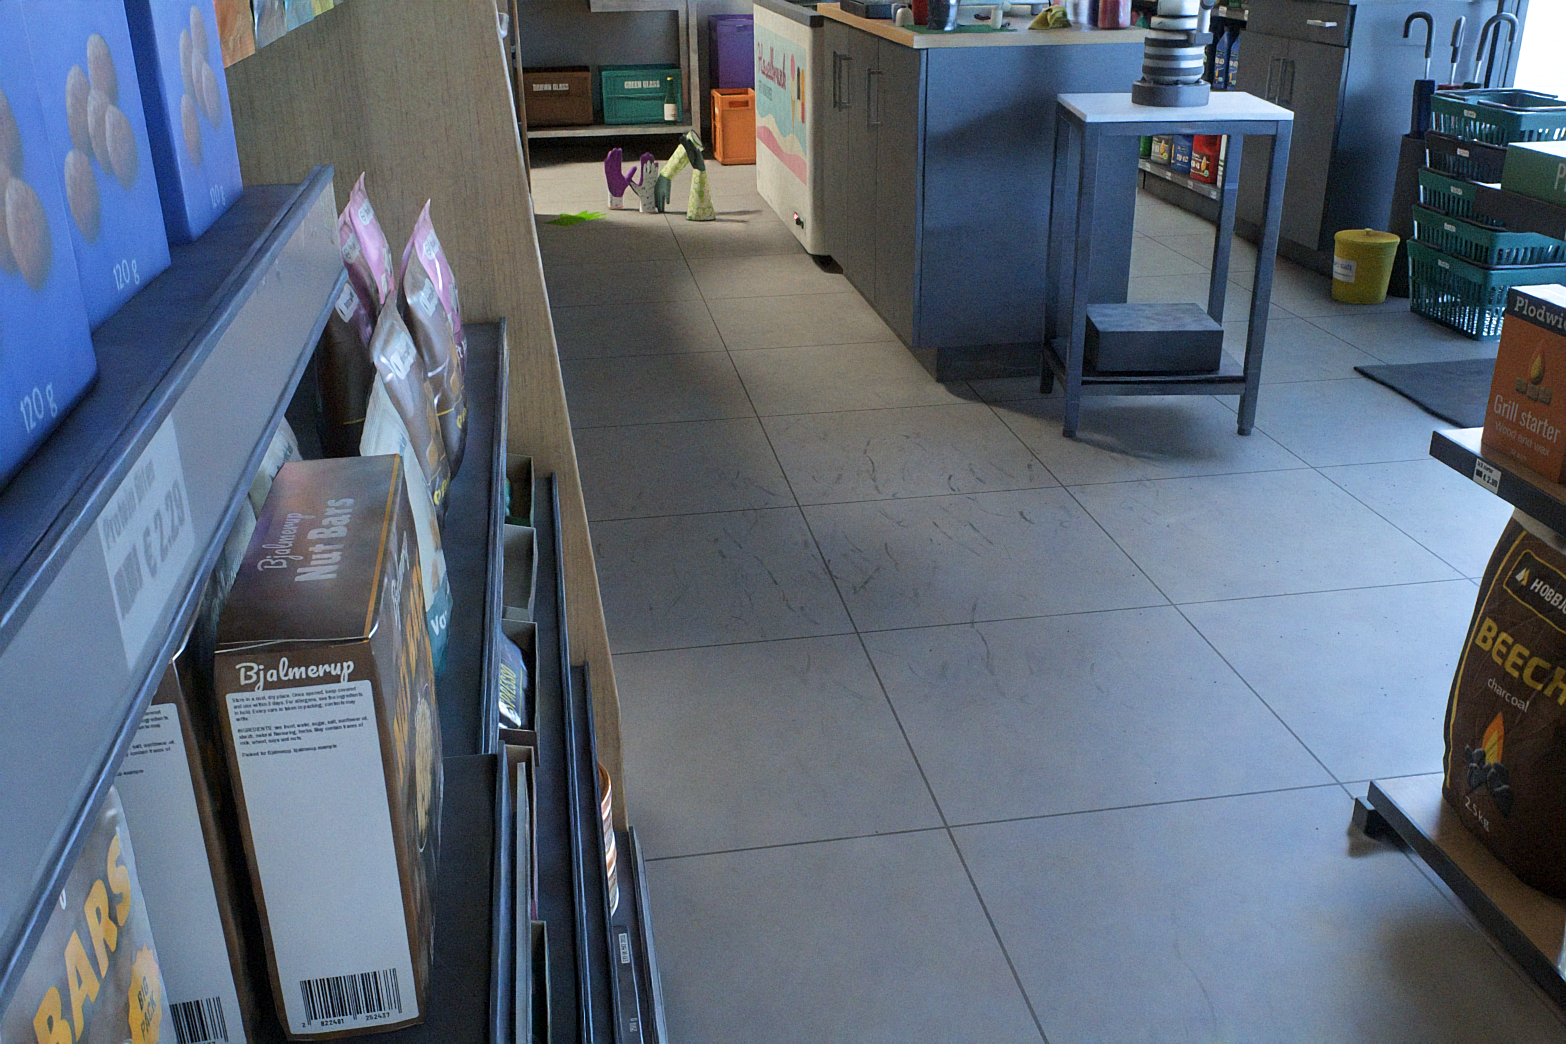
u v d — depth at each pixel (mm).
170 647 246
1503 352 1678
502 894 494
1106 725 2282
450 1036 437
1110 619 2617
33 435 244
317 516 465
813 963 1777
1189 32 3228
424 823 472
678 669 2461
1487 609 1786
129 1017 360
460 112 1450
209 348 290
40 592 188
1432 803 1923
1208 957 1781
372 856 412
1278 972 1755
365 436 730
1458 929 1825
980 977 1752
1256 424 3577
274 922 415
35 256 253
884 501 3141
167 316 328
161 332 315
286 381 378
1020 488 3203
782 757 2206
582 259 5300
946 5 3589
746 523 3037
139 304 338
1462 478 3234
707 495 3182
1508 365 1671
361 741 397
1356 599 2683
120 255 334
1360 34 4589
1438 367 3961
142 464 248
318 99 1422
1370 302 4612
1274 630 2573
